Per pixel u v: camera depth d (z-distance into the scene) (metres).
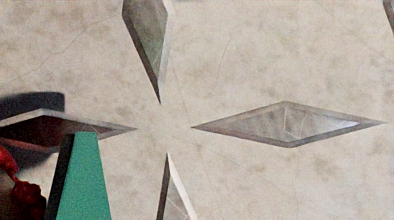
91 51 0.186
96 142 0.172
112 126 0.191
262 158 0.189
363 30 0.176
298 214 0.193
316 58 0.179
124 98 0.189
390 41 0.176
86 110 0.191
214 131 0.188
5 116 0.194
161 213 0.198
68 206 0.157
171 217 0.198
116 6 0.181
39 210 0.166
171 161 0.192
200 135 0.189
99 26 0.183
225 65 0.183
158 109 0.188
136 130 0.191
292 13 0.177
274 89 0.183
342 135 0.185
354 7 0.174
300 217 0.193
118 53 0.185
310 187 0.190
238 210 0.195
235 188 0.193
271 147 0.188
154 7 0.180
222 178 0.192
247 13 0.178
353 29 0.176
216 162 0.191
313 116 0.184
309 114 0.184
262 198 0.193
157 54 0.184
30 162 0.198
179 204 0.196
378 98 0.181
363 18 0.175
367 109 0.182
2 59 0.189
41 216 0.166
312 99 0.183
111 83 0.188
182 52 0.183
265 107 0.185
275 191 0.192
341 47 0.178
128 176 0.195
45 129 0.194
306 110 0.184
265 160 0.189
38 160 0.197
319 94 0.182
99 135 0.193
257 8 0.177
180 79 0.185
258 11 0.177
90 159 0.168
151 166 0.194
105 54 0.186
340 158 0.187
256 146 0.188
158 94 0.187
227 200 0.194
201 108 0.187
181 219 0.197
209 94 0.186
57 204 0.159
